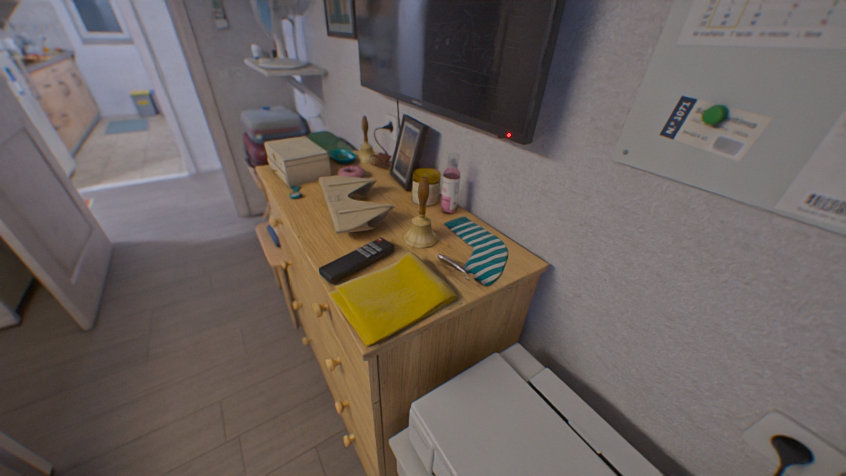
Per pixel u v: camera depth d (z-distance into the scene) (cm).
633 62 47.3
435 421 55.4
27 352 149.6
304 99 198.4
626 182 53.0
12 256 172.4
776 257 40.4
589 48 51.8
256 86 217.3
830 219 35.1
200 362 148.0
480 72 61.2
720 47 38.5
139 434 121.7
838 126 32.9
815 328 39.3
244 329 164.5
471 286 62.6
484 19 56.9
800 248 38.5
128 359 148.1
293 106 228.9
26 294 180.2
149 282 191.4
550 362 81.0
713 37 38.7
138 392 135.3
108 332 160.4
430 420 55.5
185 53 189.8
